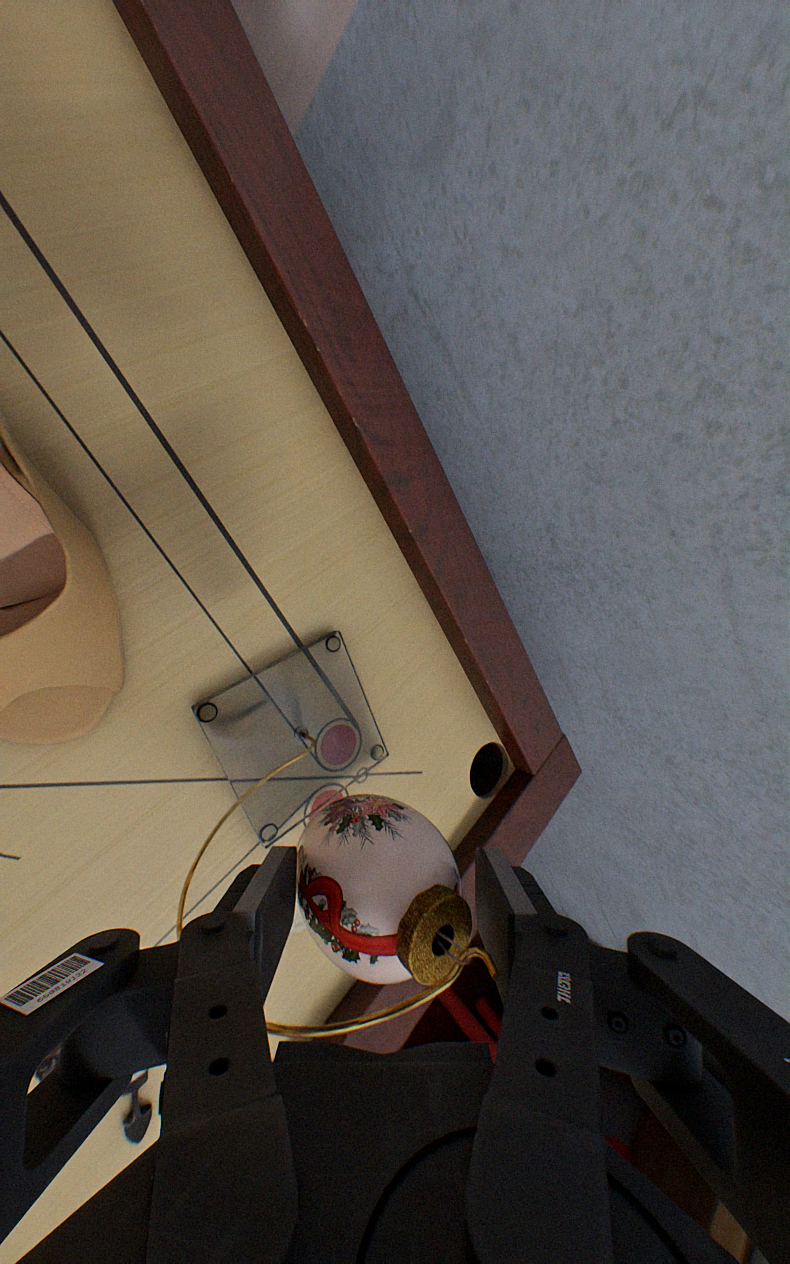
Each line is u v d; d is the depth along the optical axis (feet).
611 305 0.823
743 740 1.182
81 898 0.668
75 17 0.640
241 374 0.784
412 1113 0.182
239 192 0.716
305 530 0.859
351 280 0.833
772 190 0.620
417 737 1.028
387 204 0.997
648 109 0.654
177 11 0.658
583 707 1.553
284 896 0.390
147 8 0.637
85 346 0.655
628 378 0.873
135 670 0.702
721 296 0.717
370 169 0.978
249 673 0.804
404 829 0.426
